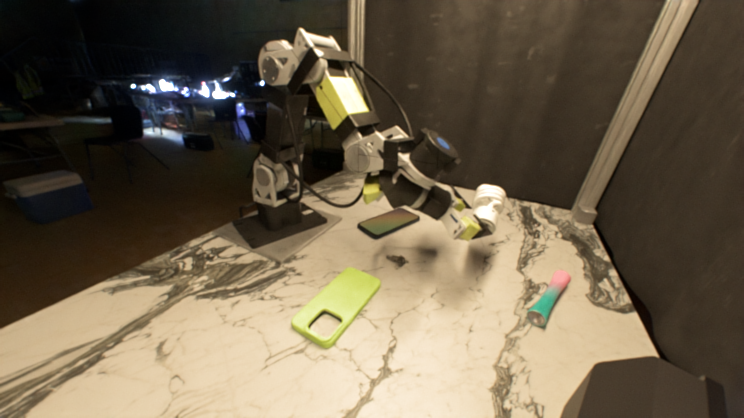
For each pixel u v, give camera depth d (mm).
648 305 428
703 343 308
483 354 344
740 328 275
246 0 10666
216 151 4325
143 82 9415
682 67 498
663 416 179
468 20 711
